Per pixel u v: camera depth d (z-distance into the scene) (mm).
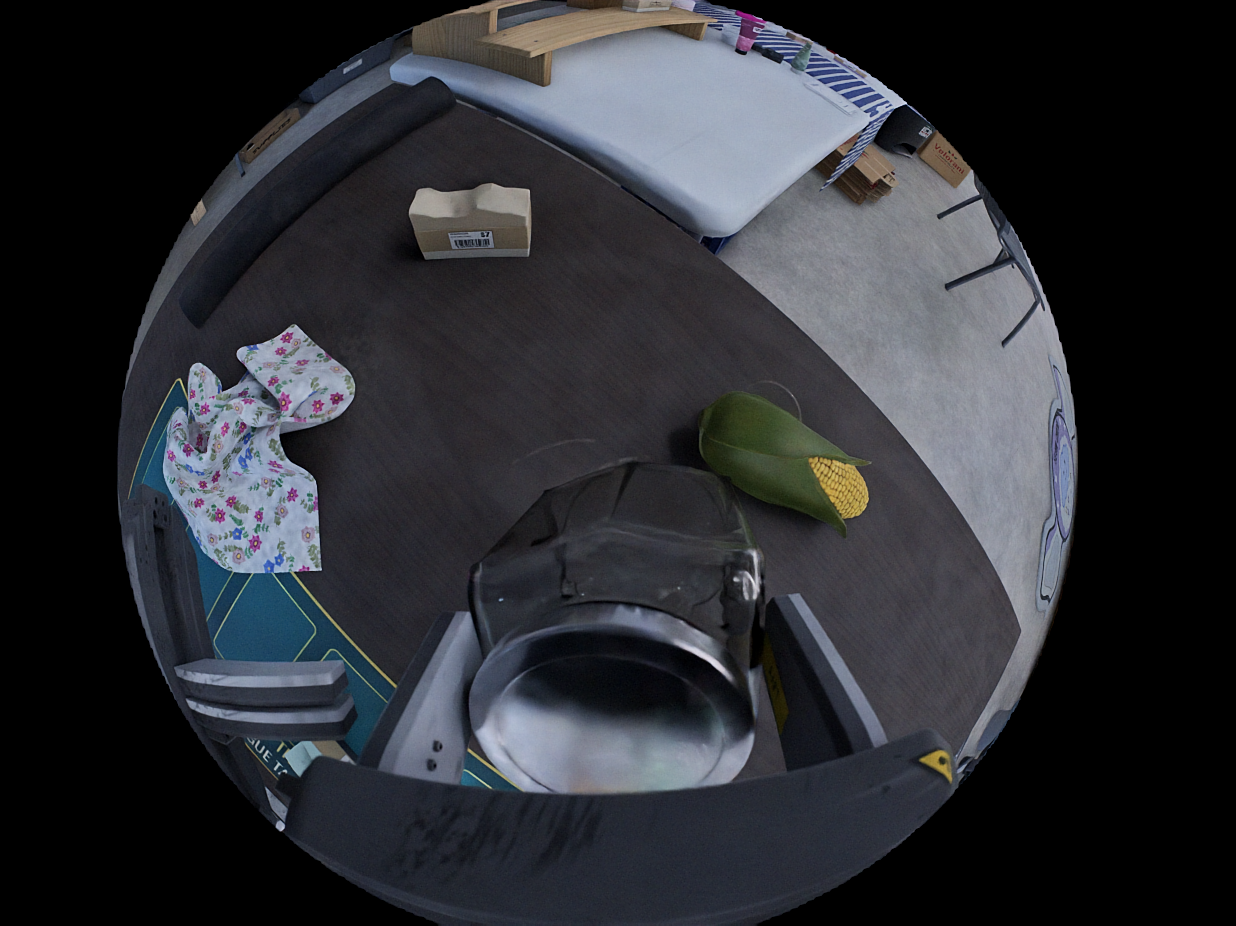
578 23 354
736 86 443
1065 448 1335
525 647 90
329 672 98
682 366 355
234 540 288
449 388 335
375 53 1182
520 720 96
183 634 94
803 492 295
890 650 331
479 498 324
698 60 451
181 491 259
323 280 342
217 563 287
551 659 90
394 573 309
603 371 348
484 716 97
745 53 468
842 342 1222
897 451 363
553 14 467
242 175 1162
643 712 91
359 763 62
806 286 1243
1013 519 1203
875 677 326
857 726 63
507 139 385
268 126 1145
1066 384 1481
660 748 93
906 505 355
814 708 74
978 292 1380
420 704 79
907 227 1376
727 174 400
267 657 284
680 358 356
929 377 1244
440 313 345
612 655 88
